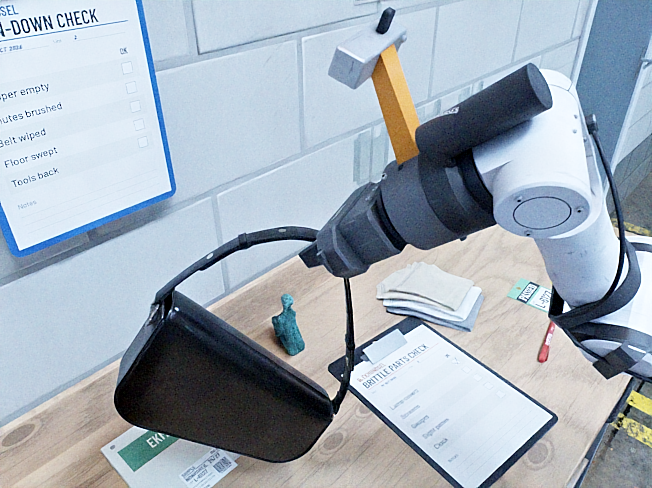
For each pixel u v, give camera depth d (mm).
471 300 1075
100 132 651
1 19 532
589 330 532
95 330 790
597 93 2164
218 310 947
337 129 1028
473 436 830
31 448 765
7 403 729
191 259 877
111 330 812
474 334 1028
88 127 638
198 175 822
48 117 600
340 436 835
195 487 749
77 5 578
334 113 1003
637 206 3372
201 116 784
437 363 959
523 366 958
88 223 686
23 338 710
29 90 575
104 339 808
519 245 1287
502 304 1103
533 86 346
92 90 625
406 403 884
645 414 2029
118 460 787
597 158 2555
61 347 758
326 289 1145
